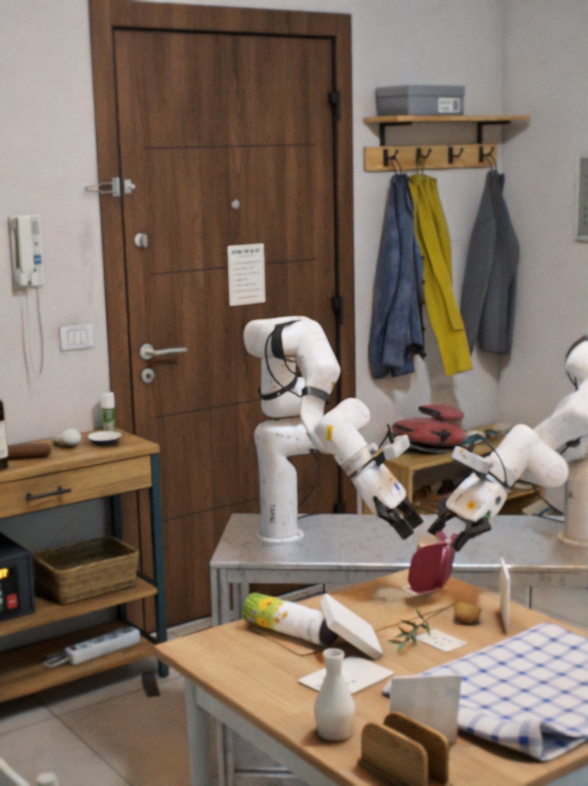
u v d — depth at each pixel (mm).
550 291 4661
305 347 2624
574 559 2787
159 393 3991
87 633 3905
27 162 3580
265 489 2934
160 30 3802
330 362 2596
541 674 2090
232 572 2827
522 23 4582
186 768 3242
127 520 3980
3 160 3534
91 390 3835
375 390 4572
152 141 3821
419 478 4792
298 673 2144
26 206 3600
